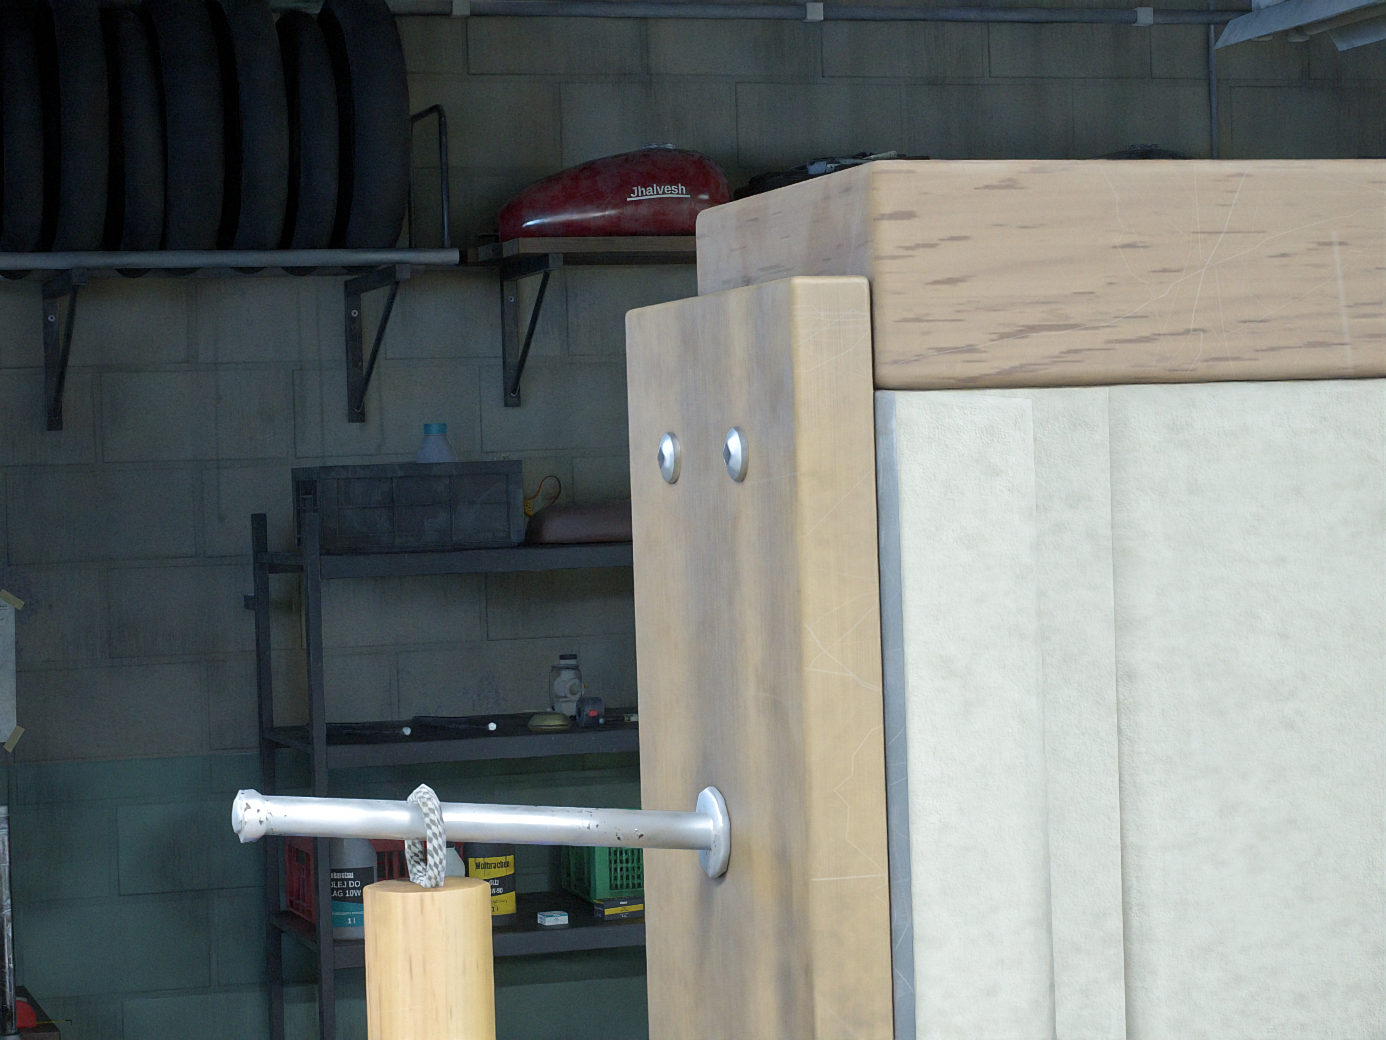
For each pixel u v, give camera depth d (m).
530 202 6.698
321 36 6.361
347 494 6.258
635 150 6.774
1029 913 0.571
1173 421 0.579
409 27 6.908
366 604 6.884
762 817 0.580
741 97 7.137
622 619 7.059
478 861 6.320
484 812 0.589
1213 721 0.582
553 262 6.592
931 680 0.565
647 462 0.639
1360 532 0.591
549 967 7.011
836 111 7.207
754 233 0.619
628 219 6.677
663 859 0.638
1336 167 0.589
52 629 6.682
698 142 7.108
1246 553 0.584
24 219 6.152
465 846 6.330
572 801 7.025
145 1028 6.742
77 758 6.699
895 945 0.563
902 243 0.562
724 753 0.599
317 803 0.580
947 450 0.566
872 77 7.234
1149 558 0.578
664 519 0.630
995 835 0.569
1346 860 0.590
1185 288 0.579
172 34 6.212
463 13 6.904
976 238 0.567
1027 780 0.571
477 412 6.959
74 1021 6.698
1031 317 0.570
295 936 6.395
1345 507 0.590
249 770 6.807
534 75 6.995
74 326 6.693
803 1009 0.563
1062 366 0.572
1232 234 0.582
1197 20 7.443
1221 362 0.581
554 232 6.690
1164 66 7.453
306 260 6.361
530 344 6.828
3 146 6.591
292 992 6.838
